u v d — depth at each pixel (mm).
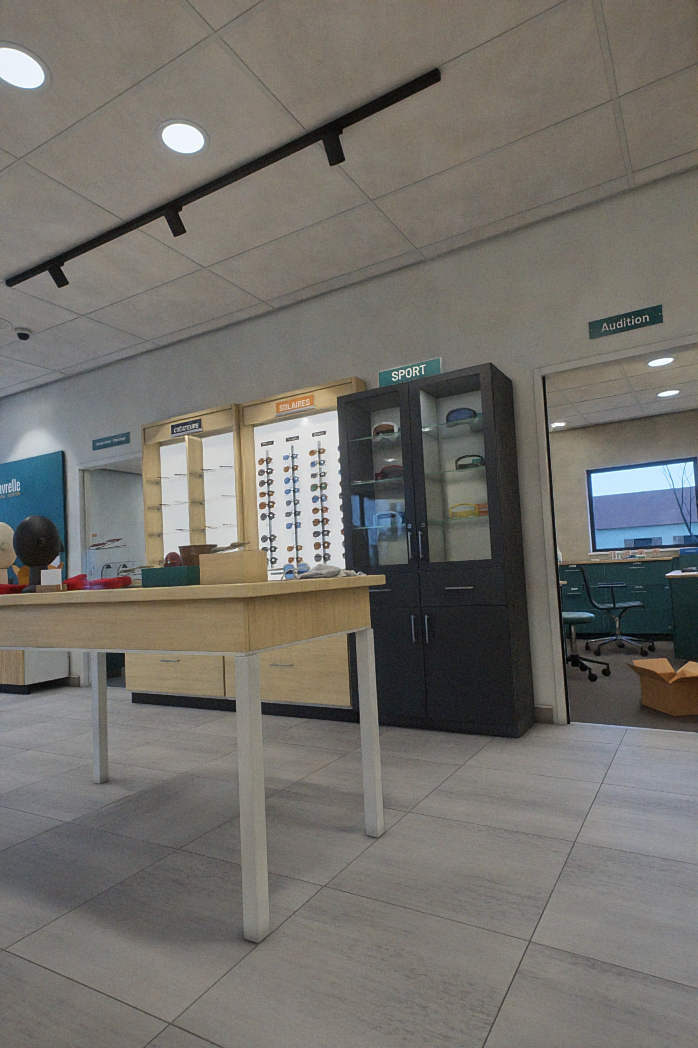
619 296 3362
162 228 3457
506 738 3229
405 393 3527
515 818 2220
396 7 2204
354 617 2099
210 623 1662
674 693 3545
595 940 1504
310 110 2648
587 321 3441
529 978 1379
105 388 5533
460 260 3833
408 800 2436
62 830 2338
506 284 3681
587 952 1460
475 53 2409
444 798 2439
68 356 5296
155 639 1768
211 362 4885
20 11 2164
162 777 2886
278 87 2520
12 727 4123
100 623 1891
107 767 2885
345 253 3814
